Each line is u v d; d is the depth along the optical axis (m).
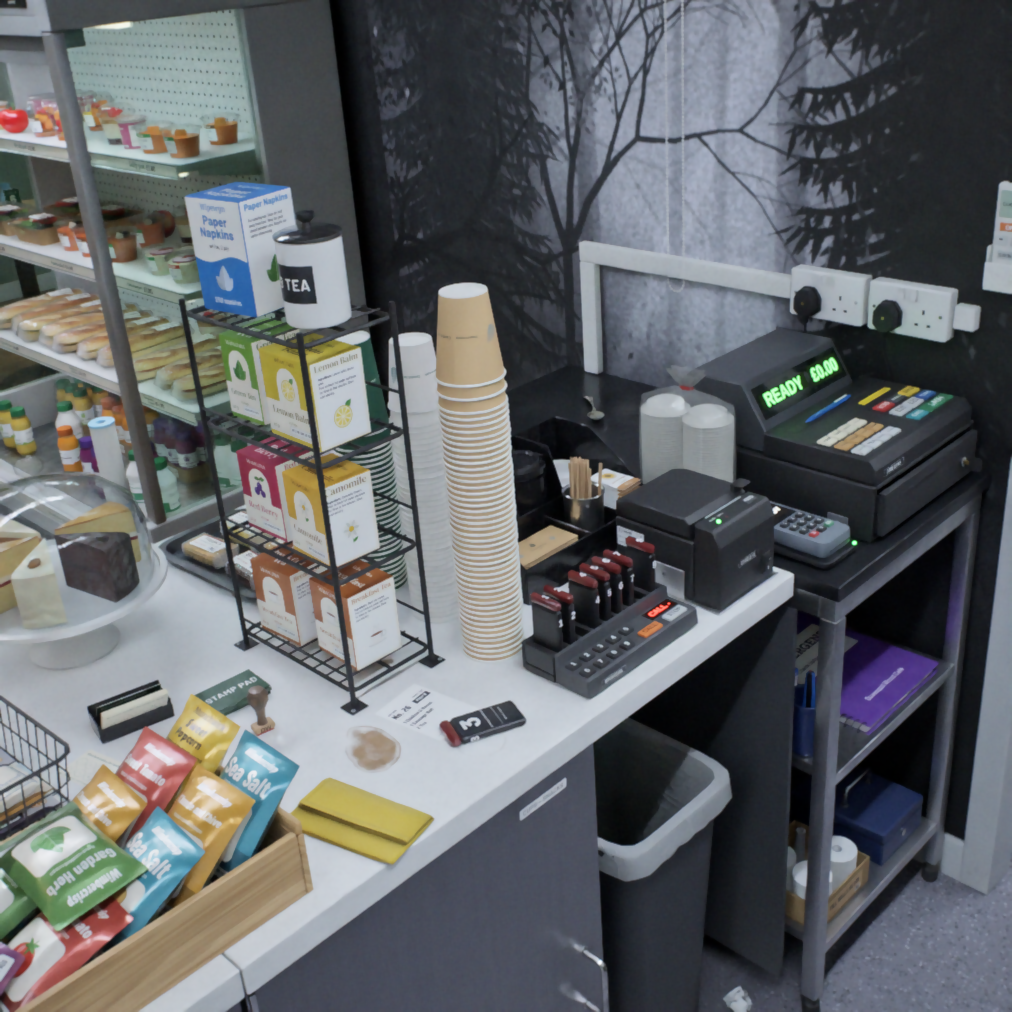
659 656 1.673
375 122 2.903
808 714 1.999
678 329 2.487
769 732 2.014
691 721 2.137
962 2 1.869
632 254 2.472
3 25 2.508
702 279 2.373
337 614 1.617
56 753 1.467
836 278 2.153
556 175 2.566
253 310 1.489
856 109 2.050
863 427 1.980
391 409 1.659
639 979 1.974
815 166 2.141
